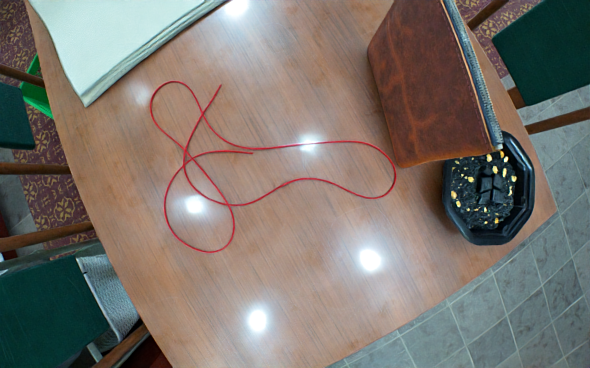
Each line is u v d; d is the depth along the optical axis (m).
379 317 0.330
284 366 0.327
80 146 0.338
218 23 0.344
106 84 0.335
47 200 1.084
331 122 0.338
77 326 0.426
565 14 0.348
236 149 0.337
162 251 0.333
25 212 1.082
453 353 1.058
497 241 0.295
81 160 0.337
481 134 0.171
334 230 0.334
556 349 1.053
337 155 0.337
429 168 0.336
